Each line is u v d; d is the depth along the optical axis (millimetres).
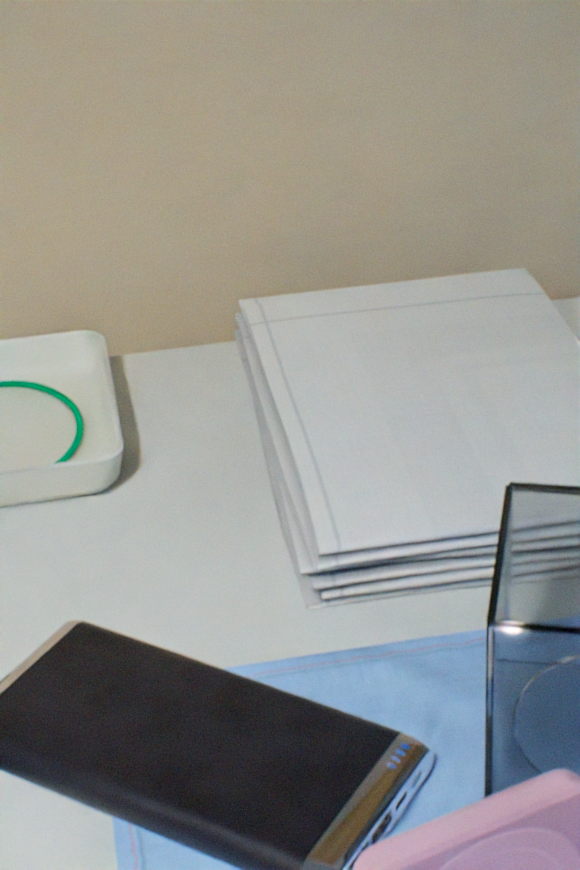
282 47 778
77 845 518
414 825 516
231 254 828
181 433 738
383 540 604
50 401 764
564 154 832
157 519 677
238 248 827
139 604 627
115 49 765
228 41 772
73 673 566
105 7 754
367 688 575
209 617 617
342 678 581
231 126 793
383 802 506
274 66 782
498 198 838
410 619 610
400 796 513
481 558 616
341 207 825
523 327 746
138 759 526
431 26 786
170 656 571
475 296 776
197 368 791
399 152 815
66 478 682
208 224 817
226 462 714
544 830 390
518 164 830
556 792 390
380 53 788
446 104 807
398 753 523
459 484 631
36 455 722
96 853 514
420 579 615
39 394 770
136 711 547
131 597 631
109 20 757
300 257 835
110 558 655
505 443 656
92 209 803
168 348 849
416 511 617
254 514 677
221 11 764
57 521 680
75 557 657
